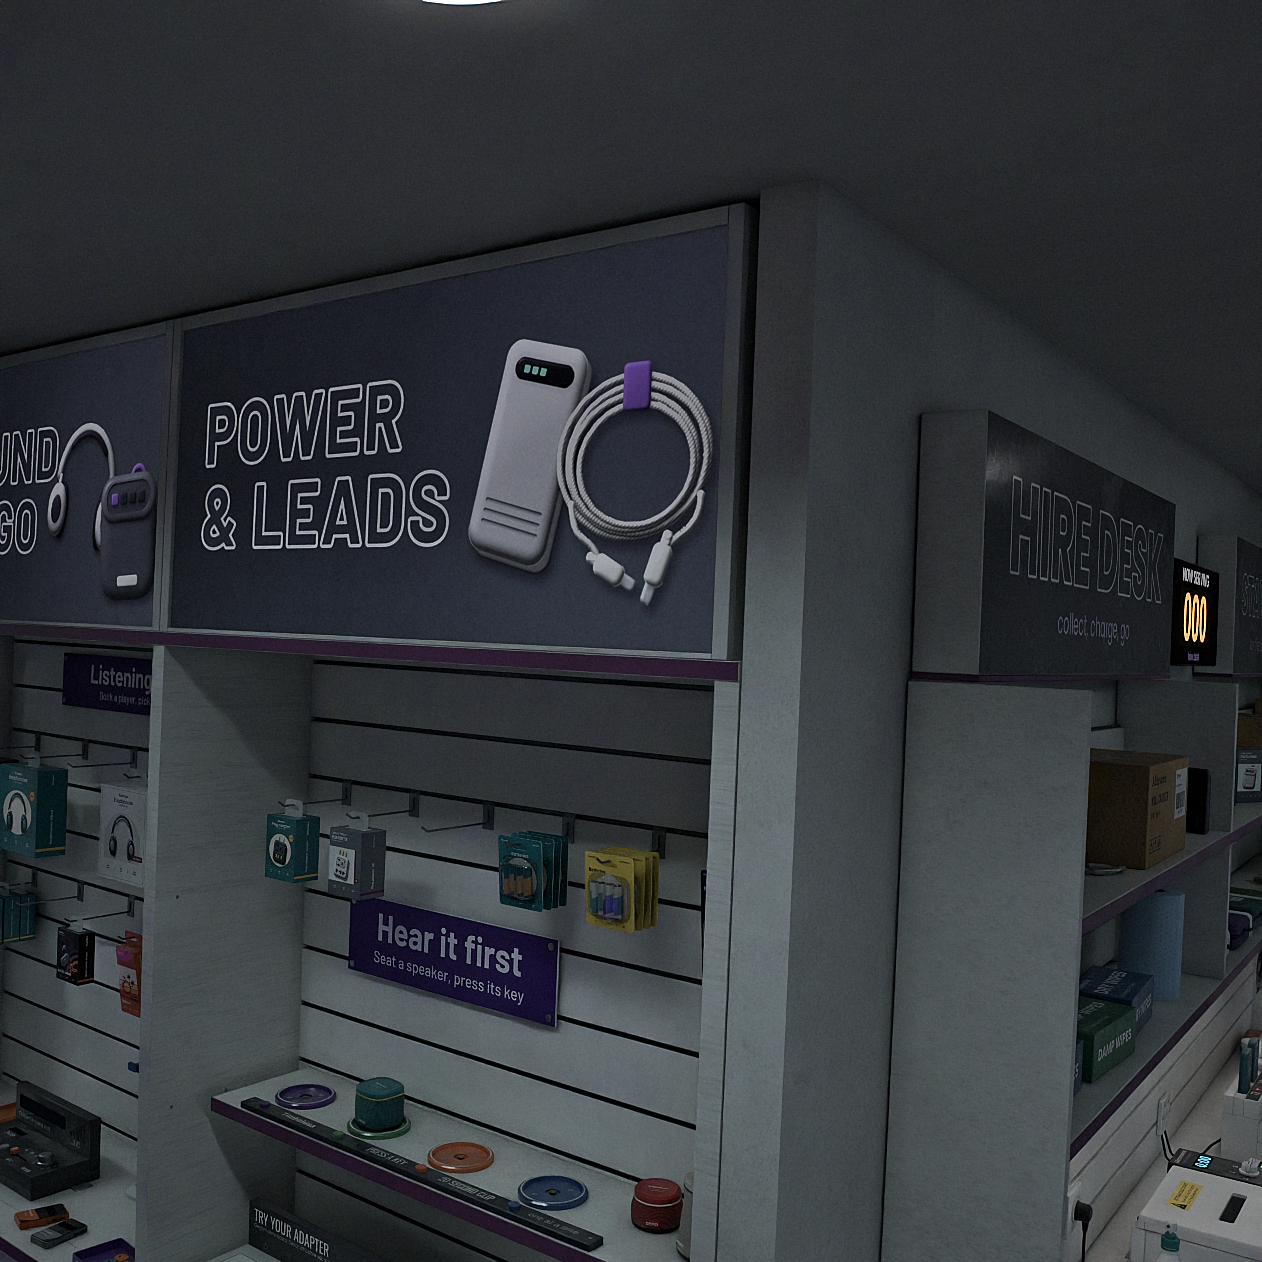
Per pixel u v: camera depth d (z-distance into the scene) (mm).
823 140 1353
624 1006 2014
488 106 1299
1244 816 2724
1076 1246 2451
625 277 1635
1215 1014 3564
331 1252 2177
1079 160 1371
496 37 1144
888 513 1647
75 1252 2284
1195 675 3215
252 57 1200
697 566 1556
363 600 1916
